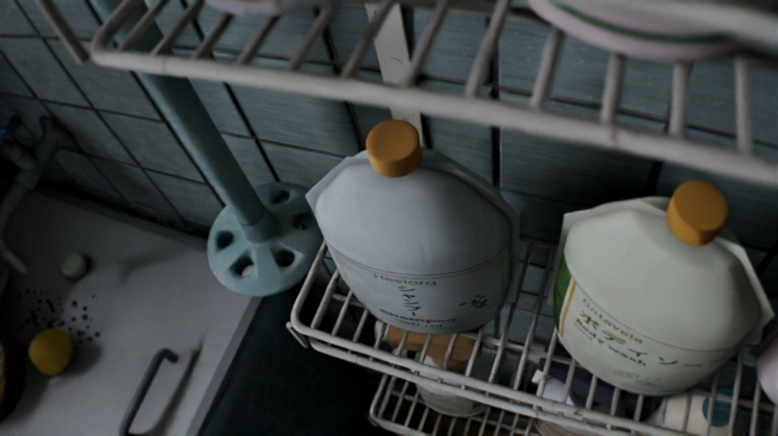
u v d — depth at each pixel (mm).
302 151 491
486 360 583
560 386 534
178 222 777
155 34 309
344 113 422
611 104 138
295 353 810
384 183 303
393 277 344
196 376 642
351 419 1124
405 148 284
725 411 440
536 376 545
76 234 791
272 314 713
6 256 616
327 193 335
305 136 469
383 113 405
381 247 323
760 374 352
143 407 630
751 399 598
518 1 282
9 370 646
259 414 741
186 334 674
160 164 630
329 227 338
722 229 255
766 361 341
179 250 743
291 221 497
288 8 174
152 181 690
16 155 604
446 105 147
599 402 484
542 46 302
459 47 325
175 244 749
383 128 293
